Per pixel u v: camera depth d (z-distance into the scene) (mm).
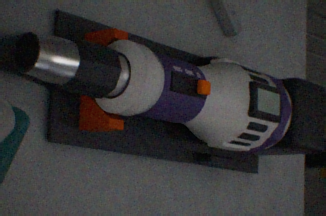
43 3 674
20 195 640
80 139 687
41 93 665
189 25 836
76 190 690
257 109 745
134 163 752
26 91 653
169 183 791
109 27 726
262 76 788
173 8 816
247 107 744
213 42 868
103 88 628
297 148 815
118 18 748
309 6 1598
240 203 888
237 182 886
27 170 648
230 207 872
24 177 645
